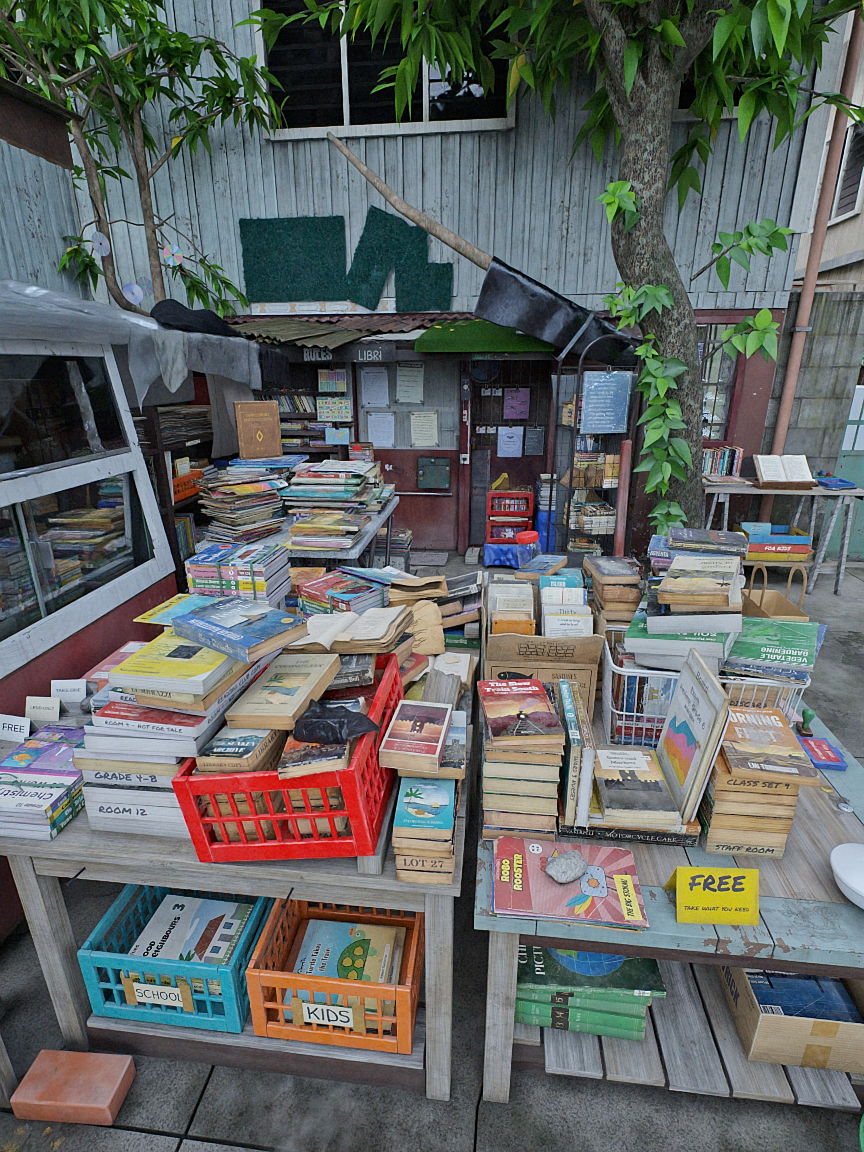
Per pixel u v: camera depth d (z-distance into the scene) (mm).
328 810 997
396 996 1186
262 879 1105
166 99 4040
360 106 3935
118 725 1056
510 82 3187
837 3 2775
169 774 1089
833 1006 1247
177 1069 1314
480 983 1495
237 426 2891
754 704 1381
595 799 1203
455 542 4991
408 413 4680
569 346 3368
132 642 1934
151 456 2989
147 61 3451
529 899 1051
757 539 4044
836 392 4183
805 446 4325
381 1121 1222
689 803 1155
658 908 1054
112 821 1145
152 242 3901
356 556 2533
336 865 1072
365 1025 1233
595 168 3889
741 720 1236
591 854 1148
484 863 1151
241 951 1268
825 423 4258
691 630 1363
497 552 4485
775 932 1009
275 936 1365
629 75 2629
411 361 4547
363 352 3705
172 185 4213
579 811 1151
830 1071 1204
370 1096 1264
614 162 3869
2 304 2032
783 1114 1231
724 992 1352
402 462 4817
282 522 2780
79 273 3285
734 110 3670
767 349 2828
